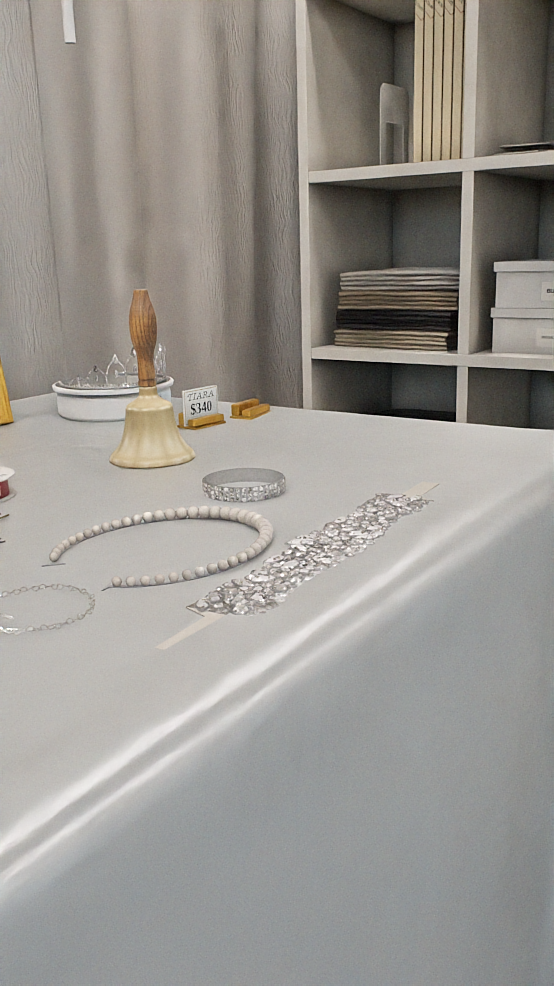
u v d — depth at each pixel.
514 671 0.691
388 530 0.614
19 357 1.397
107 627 0.471
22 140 1.342
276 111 2.030
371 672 0.473
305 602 0.486
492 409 1.825
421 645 0.526
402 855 0.550
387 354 1.779
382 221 2.061
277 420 1.030
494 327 1.701
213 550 0.588
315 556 0.559
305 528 0.629
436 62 1.632
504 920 0.758
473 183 1.604
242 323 2.027
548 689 0.789
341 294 1.855
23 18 1.317
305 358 1.890
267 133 2.040
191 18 1.705
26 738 0.361
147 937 0.347
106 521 0.659
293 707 0.410
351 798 0.482
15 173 1.342
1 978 0.280
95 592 0.521
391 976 0.561
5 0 1.286
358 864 0.498
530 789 0.778
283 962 0.441
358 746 0.481
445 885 0.623
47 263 1.413
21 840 0.296
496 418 1.850
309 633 0.446
